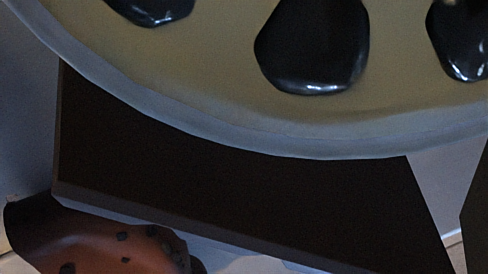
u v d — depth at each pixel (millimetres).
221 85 113
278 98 116
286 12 108
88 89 172
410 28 113
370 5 110
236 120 116
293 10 108
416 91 119
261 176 176
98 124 165
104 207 152
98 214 155
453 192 313
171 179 162
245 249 162
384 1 110
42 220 271
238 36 109
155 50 108
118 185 154
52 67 265
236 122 116
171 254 282
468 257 81
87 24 104
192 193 162
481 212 78
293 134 119
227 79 113
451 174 309
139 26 106
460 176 310
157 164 164
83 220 270
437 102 121
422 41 115
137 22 105
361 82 117
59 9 102
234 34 109
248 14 108
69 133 159
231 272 317
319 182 184
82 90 171
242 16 108
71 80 172
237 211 164
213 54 110
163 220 155
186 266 289
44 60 264
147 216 154
